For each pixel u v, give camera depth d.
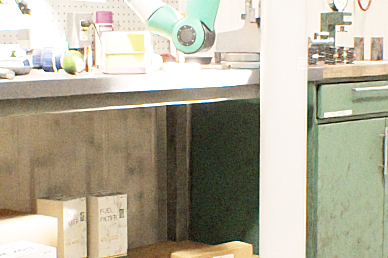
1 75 2.431
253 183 3.605
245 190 3.638
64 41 3.265
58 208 3.102
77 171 3.485
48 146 3.382
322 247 3.434
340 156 3.470
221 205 3.738
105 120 3.556
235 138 3.654
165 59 3.184
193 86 2.784
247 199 3.634
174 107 3.649
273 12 2.321
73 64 2.622
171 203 3.706
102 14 3.334
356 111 3.520
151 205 3.765
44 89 2.403
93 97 2.589
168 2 3.670
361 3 4.675
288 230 2.374
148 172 3.740
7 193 3.273
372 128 3.603
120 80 2.581
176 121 3.650
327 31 4.188
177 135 3.658
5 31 3.152
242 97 3.024
